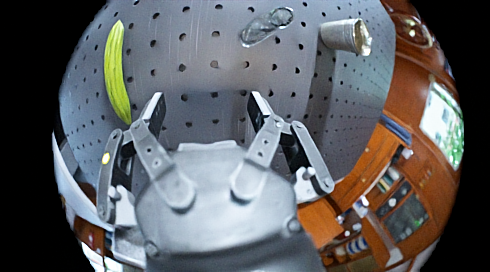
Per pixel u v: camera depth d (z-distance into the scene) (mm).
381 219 759
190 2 89
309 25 163
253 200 51
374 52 233
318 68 225
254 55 179
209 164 57
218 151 63
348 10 139
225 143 69
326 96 277
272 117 93
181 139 218
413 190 461
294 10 140
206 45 145
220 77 183
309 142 86
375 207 951
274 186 59
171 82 157
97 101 91
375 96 358
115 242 495
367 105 366
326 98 282
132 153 58
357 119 386
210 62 164
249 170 52
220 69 176
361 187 819
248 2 117
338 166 543
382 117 642
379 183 930
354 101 324
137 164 202
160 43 113
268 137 71
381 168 643
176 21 102
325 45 191
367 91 322
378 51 233
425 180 370
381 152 648
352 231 1225
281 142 102
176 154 55
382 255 530
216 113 216
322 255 1482
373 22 158
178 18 100
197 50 145
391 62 282
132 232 887
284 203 54
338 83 264
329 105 296
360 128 440
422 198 331
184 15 101
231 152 65
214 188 51
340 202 1037
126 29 60
